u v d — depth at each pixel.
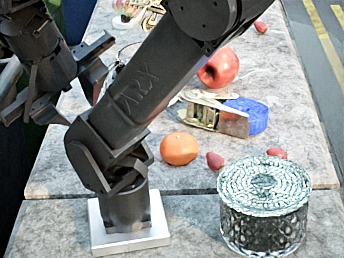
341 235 0.697
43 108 0.731
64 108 0.996
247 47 1.138
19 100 0.733
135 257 0.693
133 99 0.577
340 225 0.711
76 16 2.199
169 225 0.733
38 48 0.661
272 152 0.811
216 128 0.900
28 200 0.806
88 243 0.718
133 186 0.682
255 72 1.049
